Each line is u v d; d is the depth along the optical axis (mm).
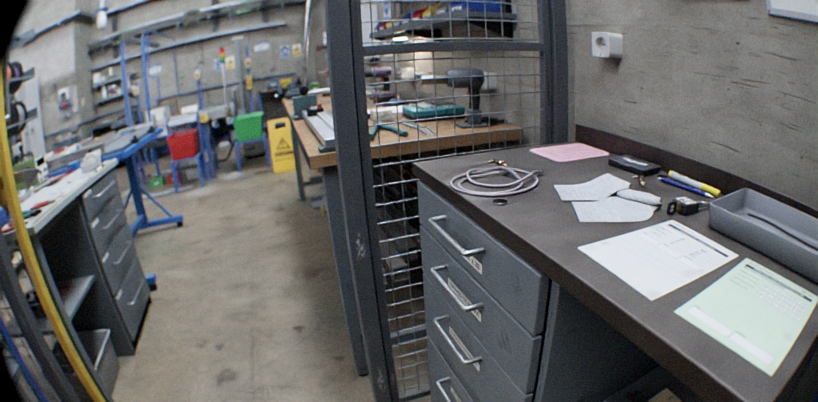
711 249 483
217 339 1749
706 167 711
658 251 498
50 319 803
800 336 275
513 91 1465
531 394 634
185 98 6250
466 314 815
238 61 6333
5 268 634
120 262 1622
